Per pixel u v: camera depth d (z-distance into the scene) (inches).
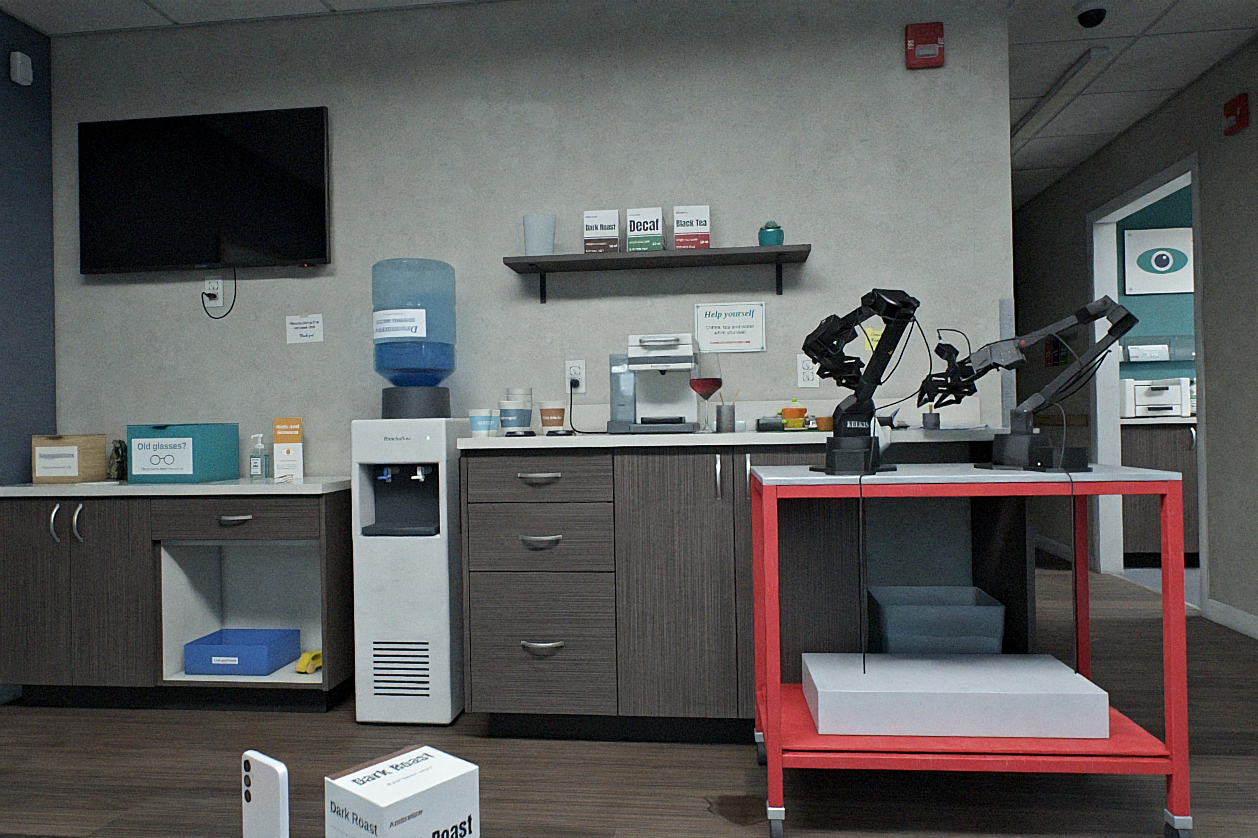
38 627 109.20
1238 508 139.46
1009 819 76.20
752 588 91.97
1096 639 136.20
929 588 103.36
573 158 115.37
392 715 102.27
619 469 93.77
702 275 113.21
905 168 110.06
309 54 120.01
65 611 108.75
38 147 122.30
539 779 86.65
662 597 93.15
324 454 119.58
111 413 123.55
